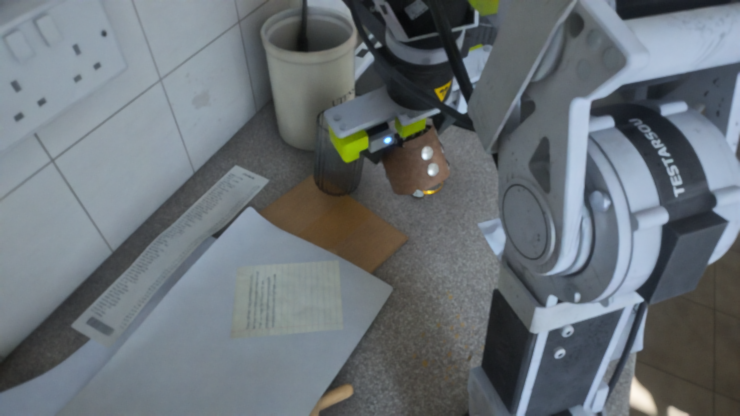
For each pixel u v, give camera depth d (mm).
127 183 553
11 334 479
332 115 378
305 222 603
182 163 630
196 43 576
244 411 436
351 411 457
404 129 382
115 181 535
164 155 593
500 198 211
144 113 540
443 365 488
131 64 500
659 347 1477
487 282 554
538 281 217
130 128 529
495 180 664
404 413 456
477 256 578
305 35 663
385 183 656
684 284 177
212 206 623
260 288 532
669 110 179
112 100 494
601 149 166
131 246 579
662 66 136
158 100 552
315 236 588
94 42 415
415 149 441
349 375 480
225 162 678
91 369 475
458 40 333
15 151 418
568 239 173
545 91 163
